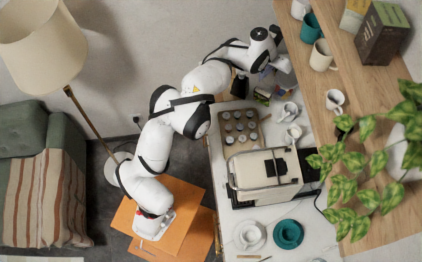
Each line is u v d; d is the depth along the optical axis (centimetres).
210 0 140.0
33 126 175.7
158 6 139.1
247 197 121.1
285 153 122.7
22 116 169.6
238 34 162.7
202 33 159.1
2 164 193.6
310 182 119.9
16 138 179.1
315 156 87.2
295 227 130.1
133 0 133.5
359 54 76.4
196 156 244.0
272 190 117.3
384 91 72.2
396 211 59.5
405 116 50.8
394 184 51.3
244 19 153.3
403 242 82.5
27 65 101.5
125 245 215.3
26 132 176.5
